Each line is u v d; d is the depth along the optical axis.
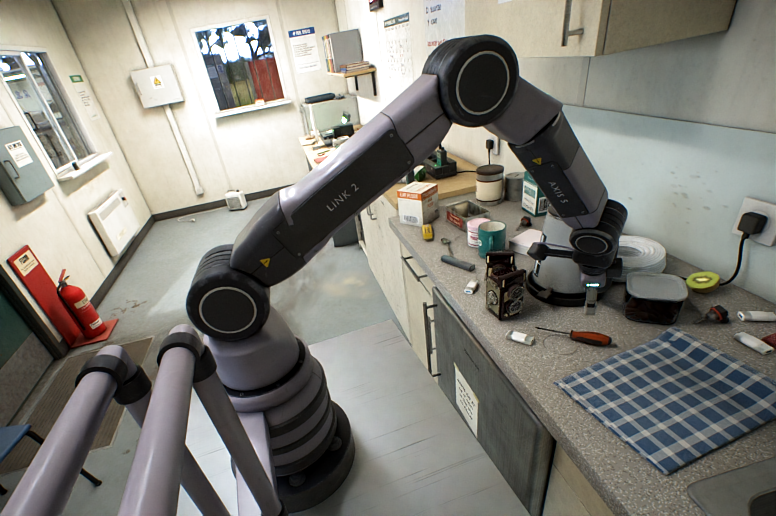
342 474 0.616
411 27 2.431
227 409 0.285
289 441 0.544
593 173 0.484
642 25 0.773
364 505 0.588
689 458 0.597
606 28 0.766
